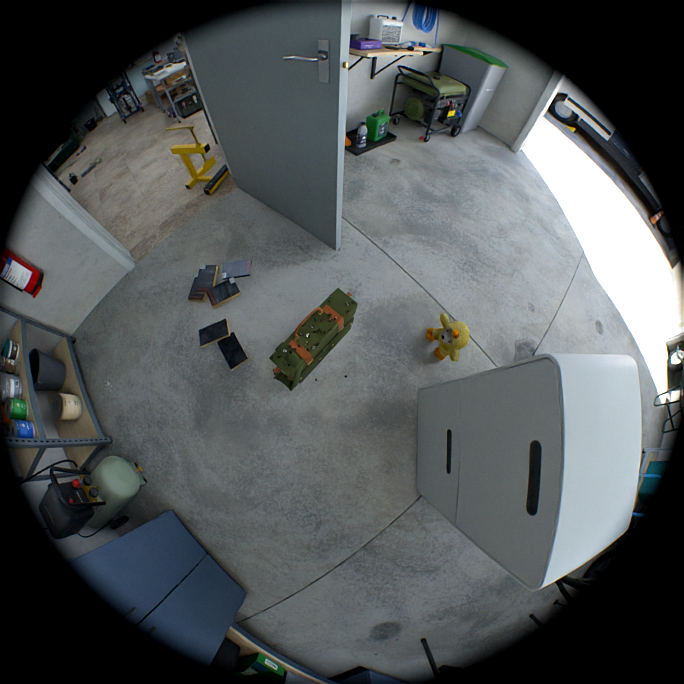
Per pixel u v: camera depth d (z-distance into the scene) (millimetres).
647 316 1420
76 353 1198
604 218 1747
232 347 1219
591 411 329
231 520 1008
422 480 999
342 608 881
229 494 1045
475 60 1090
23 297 723
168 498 1014
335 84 504
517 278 1407
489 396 585
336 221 1145
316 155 834
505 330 1304
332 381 1210
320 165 873
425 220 1494
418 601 889
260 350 1242
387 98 1612
